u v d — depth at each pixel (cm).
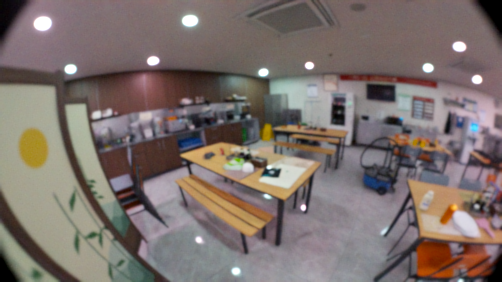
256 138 518.3
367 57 218.5
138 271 45.1
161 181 259.4
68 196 25.6
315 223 146.8
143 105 277.6
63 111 26.5
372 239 103.5
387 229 99.7
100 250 29.8
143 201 123.2
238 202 136.7
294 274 87.8
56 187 20.9
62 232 16.4
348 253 96.9
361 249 96.5
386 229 109.0
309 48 224.2
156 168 272.3
